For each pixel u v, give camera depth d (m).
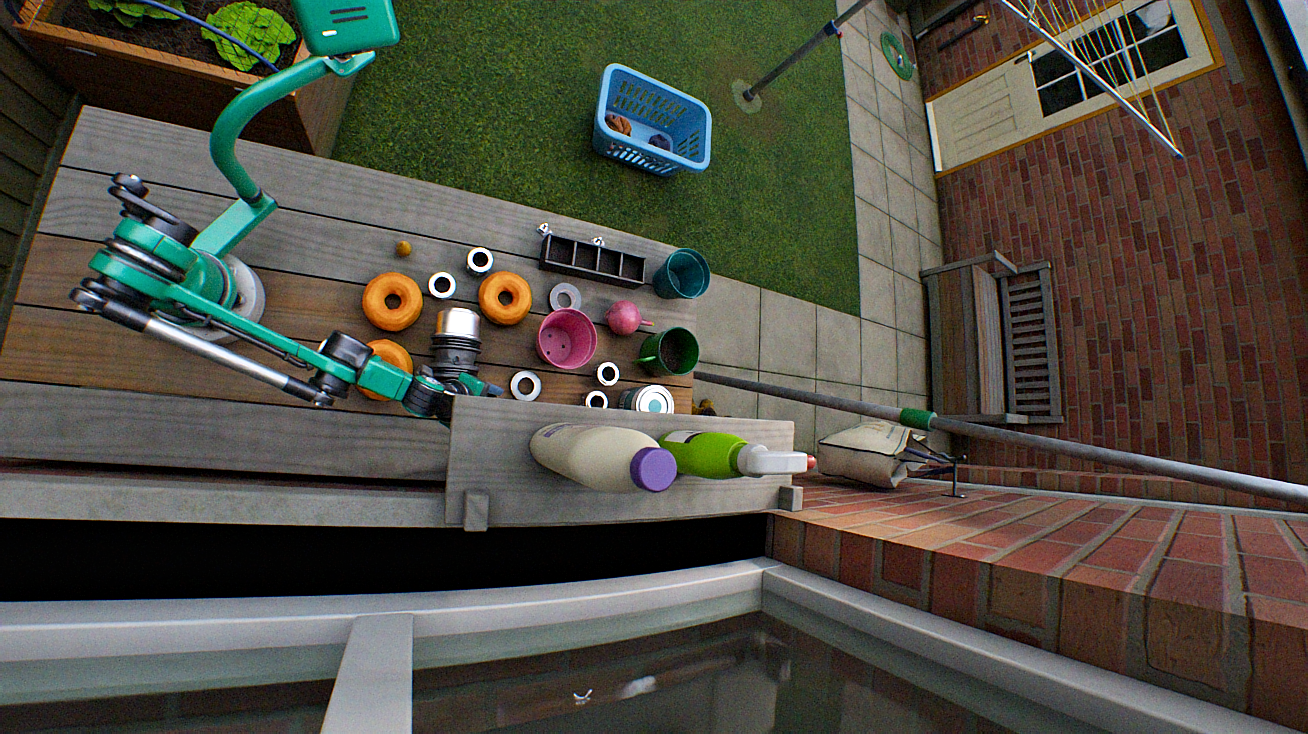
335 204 0.674
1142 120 1.318
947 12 3.670
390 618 0.397
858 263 2.870
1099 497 1.347
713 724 1.224
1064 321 2.737
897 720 0.496
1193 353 2.073
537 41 1.790
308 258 0.647
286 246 0.629
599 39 1.966
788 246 2.506
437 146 1.535
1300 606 0.261
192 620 0.315
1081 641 0.352
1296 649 0.228
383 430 0.691
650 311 1.000
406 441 0.710
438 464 0.735
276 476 0.642
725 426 0.672
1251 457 1.794
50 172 0.821
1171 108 2.200
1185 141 2.139
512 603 0.482
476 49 1.637
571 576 0.579
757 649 0.738
